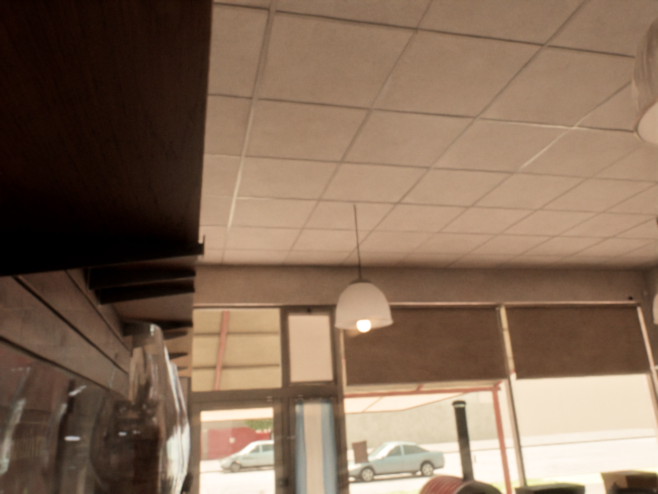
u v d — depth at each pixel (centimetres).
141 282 135.8
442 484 445.1
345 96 264.3
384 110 278.0
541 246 532.8
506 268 608.9
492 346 579.0
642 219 470.7
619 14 219.7
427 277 584.2
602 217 459.8
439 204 409.2
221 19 209.4
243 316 580.0
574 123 302.8
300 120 283.1
